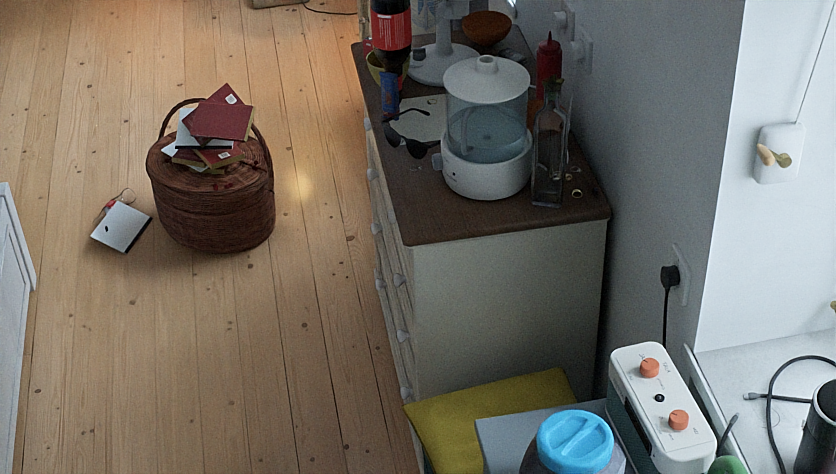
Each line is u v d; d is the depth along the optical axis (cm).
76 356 325.3
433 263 236.5
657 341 224.0
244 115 342.4
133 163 397.6
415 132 257.3
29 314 339.4
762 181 178.8
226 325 333.9
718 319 200.0
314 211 373.8
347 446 297.8
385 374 317.4
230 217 348.7
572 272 245.0
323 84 432.9
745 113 173.5
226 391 313.8
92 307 341.2
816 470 174.6
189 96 429.7
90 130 414.5
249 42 459.1
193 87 434.5
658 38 199.6
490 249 237.0
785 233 190.4
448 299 243.2
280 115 417.6
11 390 302.0
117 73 444.7
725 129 175.8
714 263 191.5
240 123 341.9
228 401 310.9
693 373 201.2
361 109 418.9
